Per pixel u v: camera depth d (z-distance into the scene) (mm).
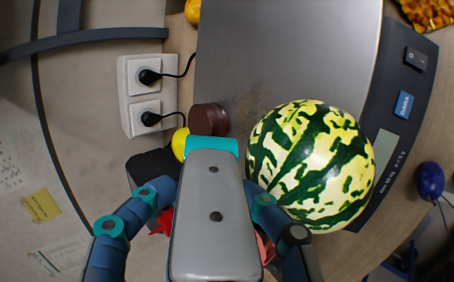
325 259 271
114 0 302
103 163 492
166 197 94
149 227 491
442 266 330
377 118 140
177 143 402
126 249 59
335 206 90
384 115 135
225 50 232
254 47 199
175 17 386
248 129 245
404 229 157
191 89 418
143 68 359
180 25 381
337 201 89
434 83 99
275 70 190
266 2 164
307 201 96
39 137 303
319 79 158
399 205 163
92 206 505
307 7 136
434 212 528
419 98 107
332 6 119
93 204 506
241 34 205
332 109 104
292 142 101
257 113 227
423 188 111
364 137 96
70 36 246
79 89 354
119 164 539
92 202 501
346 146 89
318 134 94
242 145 262
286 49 172
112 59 388
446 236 433
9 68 166
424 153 129
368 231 203
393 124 133
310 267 54
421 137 129
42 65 245
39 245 345
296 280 51
